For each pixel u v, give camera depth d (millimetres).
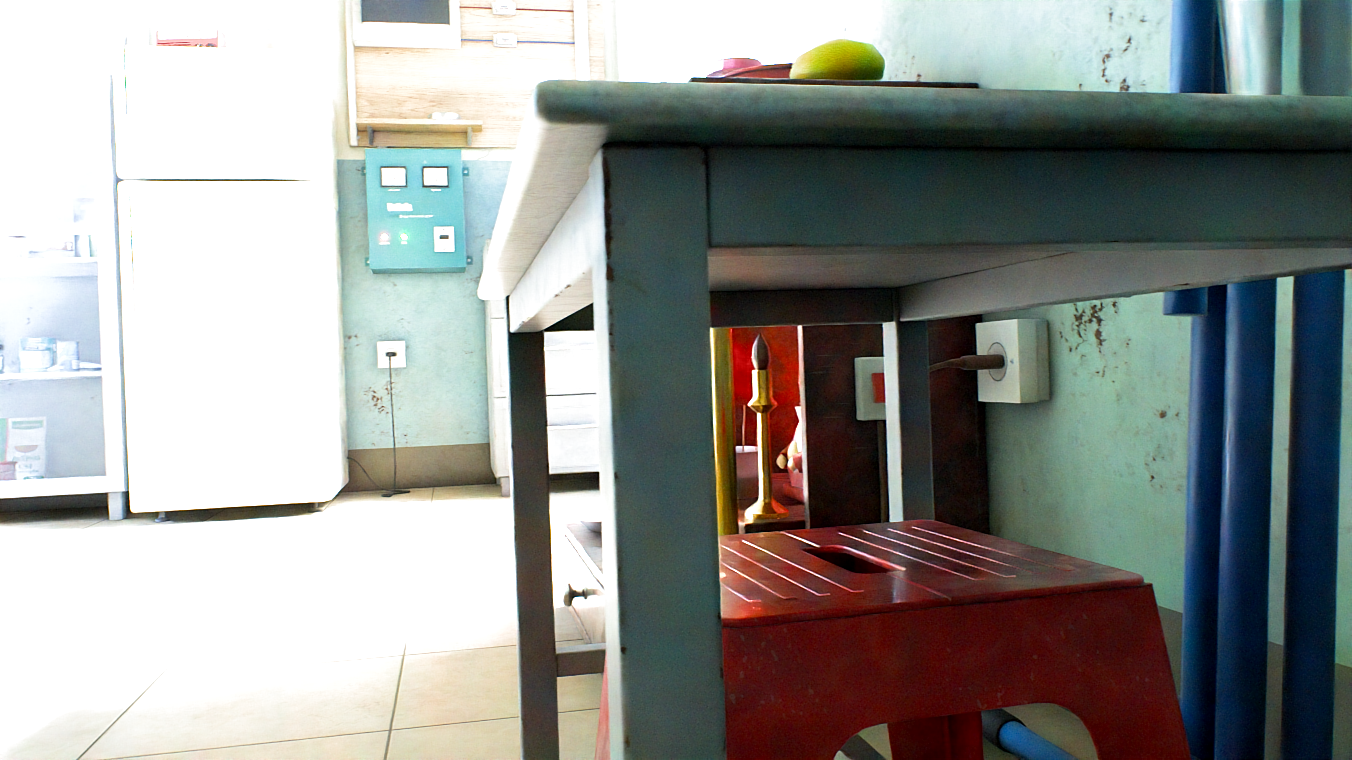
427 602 1701
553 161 315
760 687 469
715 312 864
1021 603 507
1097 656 514
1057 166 320
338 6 3450
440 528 2536
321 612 1656
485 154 3547
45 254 2958
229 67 2806
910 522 735
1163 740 517
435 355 3510
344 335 3450
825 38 1672
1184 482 884
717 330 1144
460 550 2202
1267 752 804
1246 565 629
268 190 2826
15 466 3023
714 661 294
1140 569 946
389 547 2276
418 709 1151
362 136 3447
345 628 1542
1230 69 712
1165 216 328
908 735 762
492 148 3552
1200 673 710
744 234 299
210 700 1212
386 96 3463
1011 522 1164
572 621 1534
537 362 831
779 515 1191
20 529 2806
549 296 486
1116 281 601
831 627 481
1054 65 1049
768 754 466
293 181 2900
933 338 1193
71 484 2887
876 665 485
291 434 2836
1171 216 328
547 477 832
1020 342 1069
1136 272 583
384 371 3476
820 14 1690
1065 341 1048
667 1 2857
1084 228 322
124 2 3077
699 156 294
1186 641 719
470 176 3536
